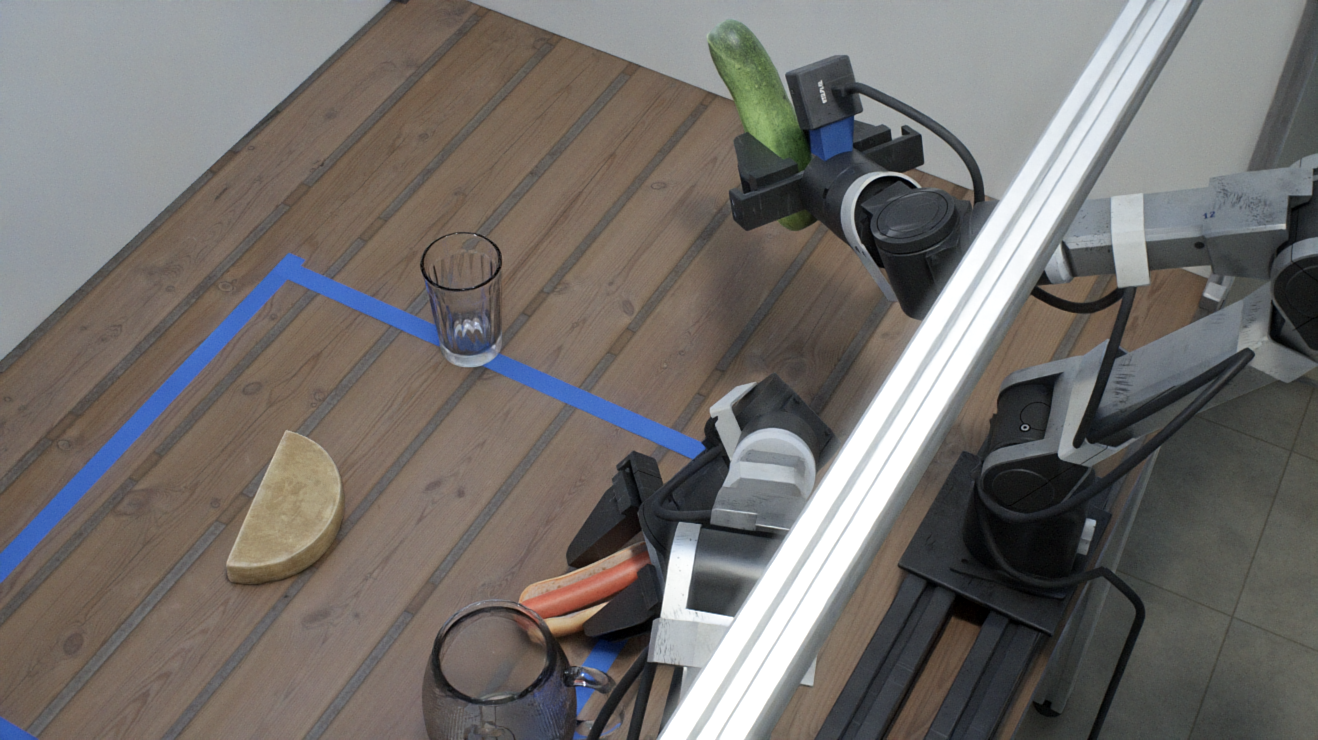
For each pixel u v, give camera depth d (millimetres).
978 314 518
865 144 1268
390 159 1712
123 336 1559
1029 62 1544
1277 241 1029
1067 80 1536
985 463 1242
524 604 1326
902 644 1312
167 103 1607
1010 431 1243
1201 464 2399
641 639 1353
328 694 1322
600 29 1799
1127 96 583
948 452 1474
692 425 1493
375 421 1495
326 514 1398
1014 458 1218
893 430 495
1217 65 1446
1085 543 1326
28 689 1324
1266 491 2368
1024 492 1239
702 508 1264
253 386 1521
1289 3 1374
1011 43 1540
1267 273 1050
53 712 1311
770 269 1614
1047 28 1510
